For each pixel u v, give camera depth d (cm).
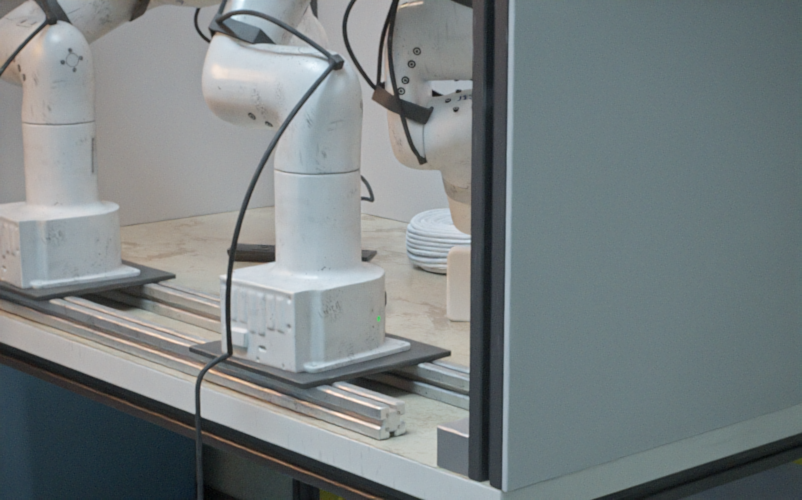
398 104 176.0
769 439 161.5
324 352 159.0
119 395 182.4
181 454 314.7
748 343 155.4
